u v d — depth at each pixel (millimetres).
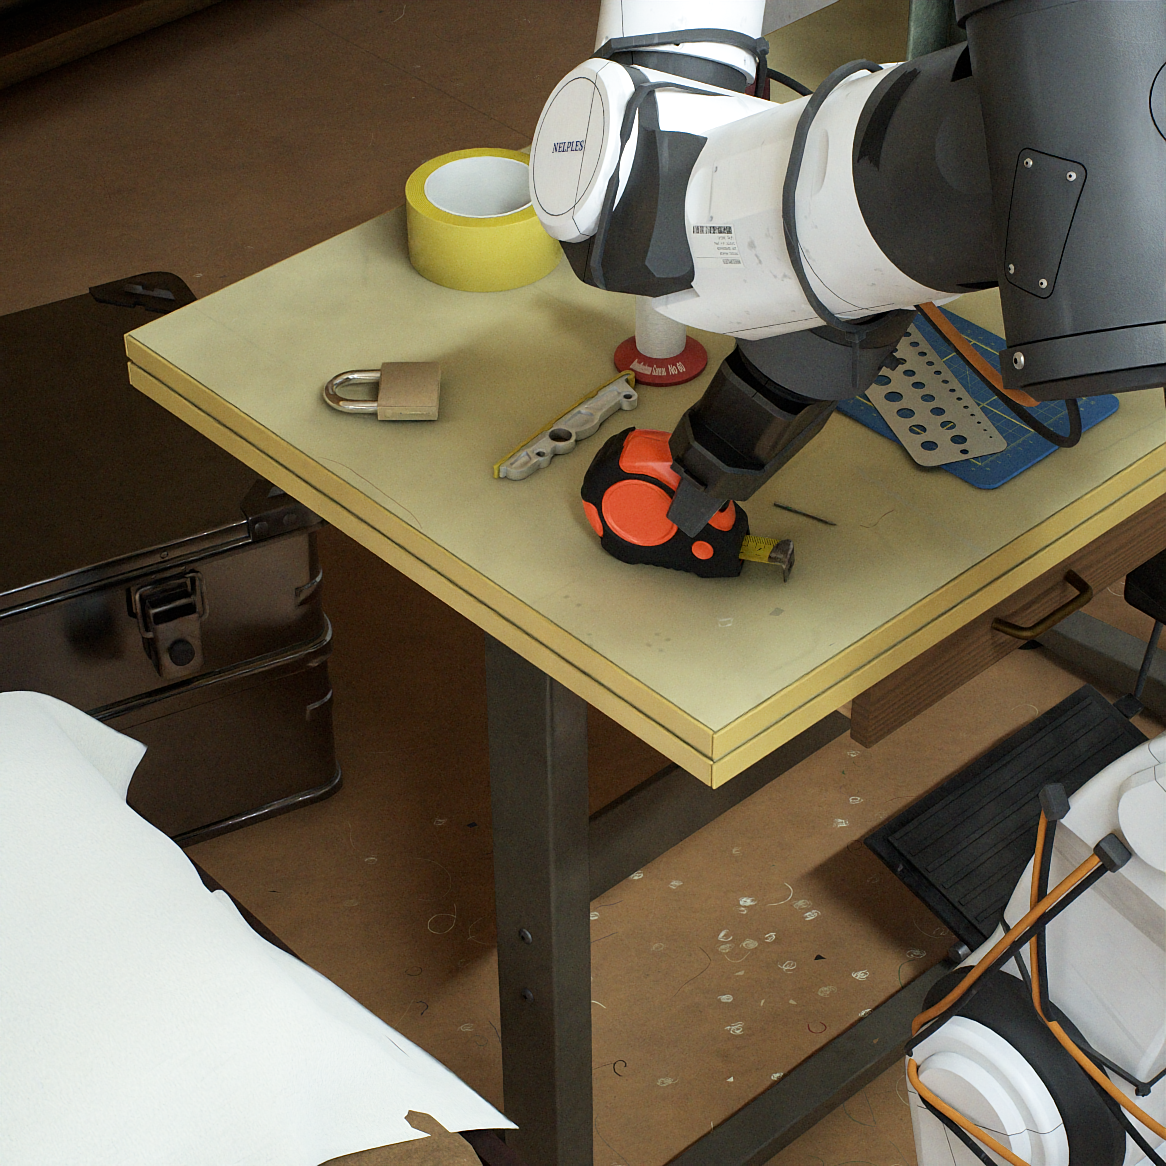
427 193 1891
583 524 1687
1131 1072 1501
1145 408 1775
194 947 1783
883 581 1641
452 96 3703
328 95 3709
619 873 2124
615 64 1190
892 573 1647
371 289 1892
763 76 1263
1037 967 1476
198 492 2442
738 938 2502
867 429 1760
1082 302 953
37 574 2354
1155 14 945
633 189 1168
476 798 2648
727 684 1571
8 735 1941
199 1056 1749
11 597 2343
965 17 984
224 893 1936
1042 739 2523
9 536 2396
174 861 1859
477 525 1687
